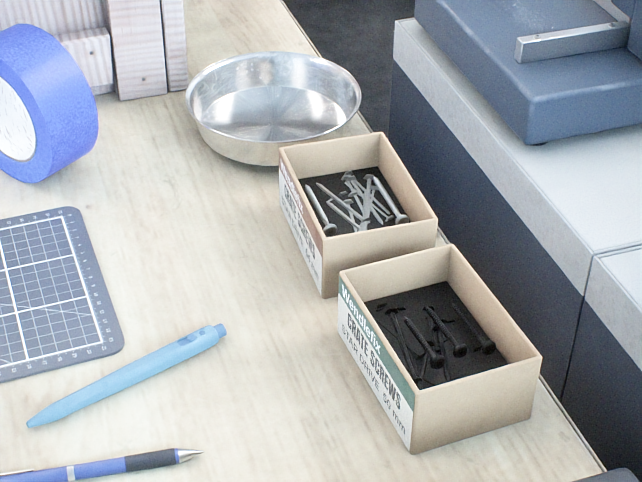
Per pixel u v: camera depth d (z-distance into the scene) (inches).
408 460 25.91
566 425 26.85
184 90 39.36
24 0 35.89
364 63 109.00
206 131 34.88
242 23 43.54
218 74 37.71
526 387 26.12
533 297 32.29
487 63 33.11
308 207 30.24
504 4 35.51
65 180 34.83
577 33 32.46
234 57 38.03
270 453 26.03
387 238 29.72
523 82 31.53
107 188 34.51
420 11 37.38
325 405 27.28
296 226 32.00
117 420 26.80
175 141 36.70
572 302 29.99
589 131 32.25
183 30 37.84
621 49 33.18
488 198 34.02
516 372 25.60
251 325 29.56
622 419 28.56
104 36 36.93
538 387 27.86
